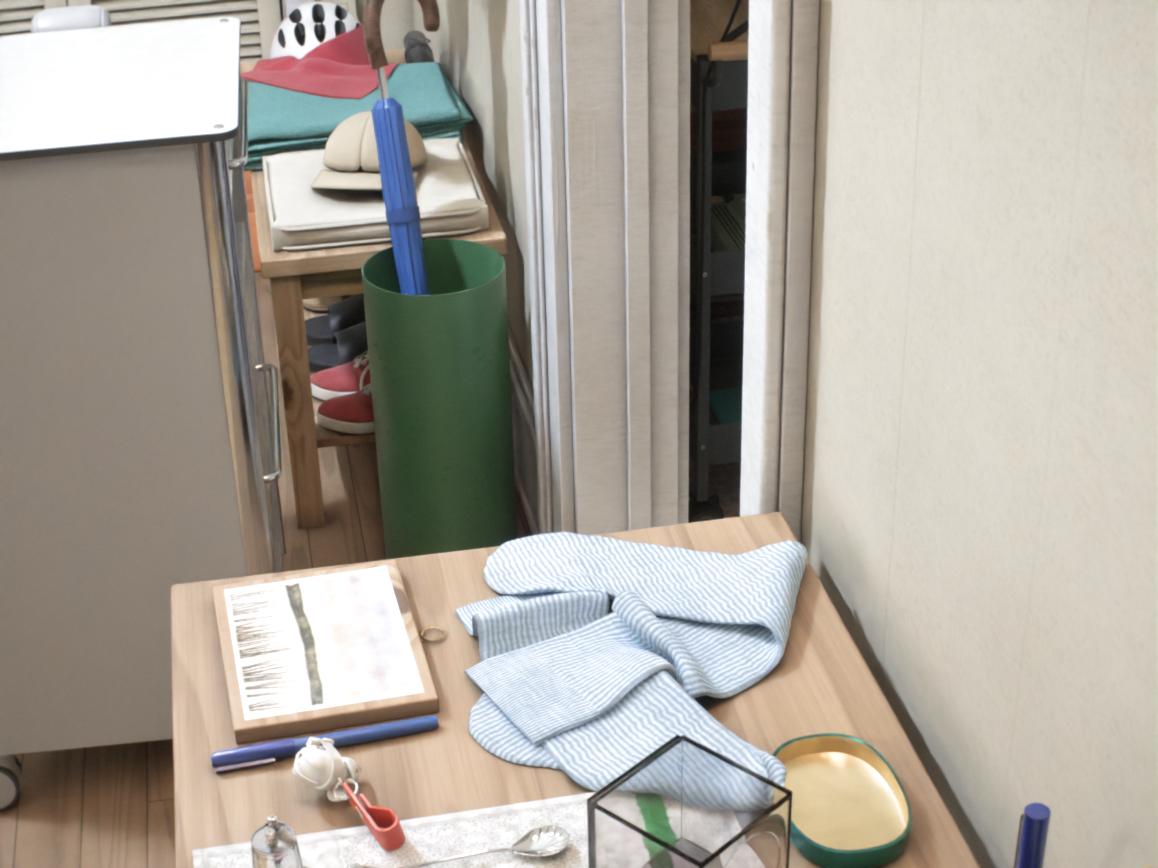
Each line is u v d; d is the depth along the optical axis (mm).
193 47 2226
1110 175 850
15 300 2014
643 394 2466
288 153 2986
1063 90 888
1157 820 871
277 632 1249
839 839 1068
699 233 2636
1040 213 933
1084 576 929
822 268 1313
